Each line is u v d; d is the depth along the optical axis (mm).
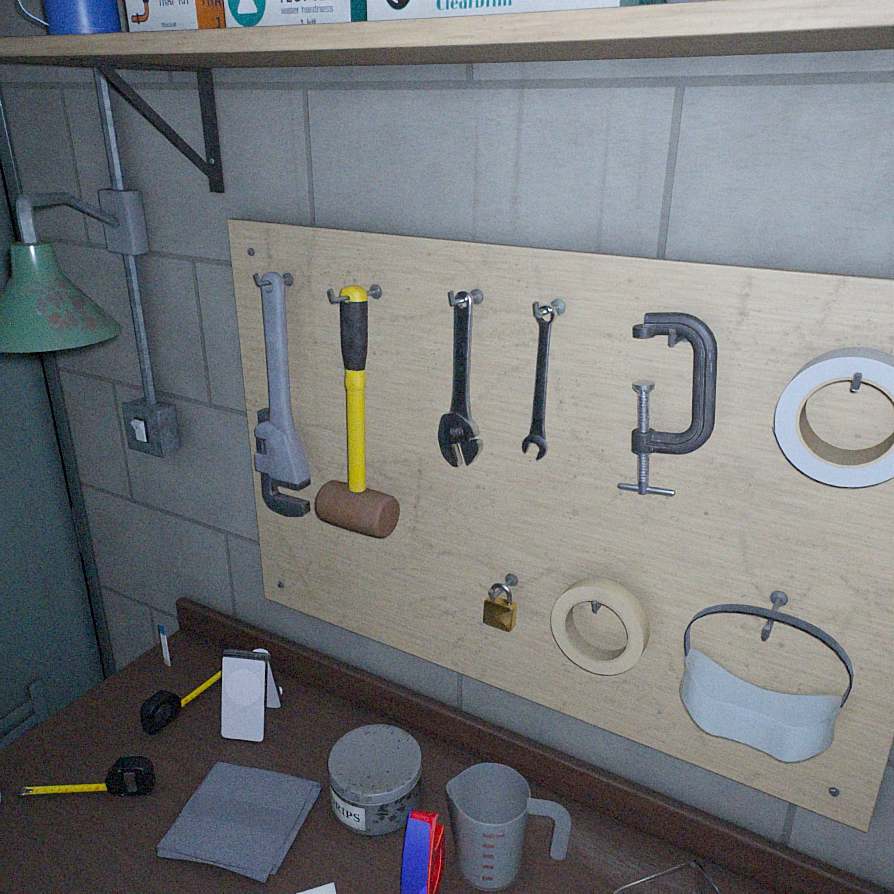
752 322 756
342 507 1003
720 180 748
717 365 787
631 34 543
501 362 910
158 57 805
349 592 1172
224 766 1119
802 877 938
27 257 761
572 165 814
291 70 946
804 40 563
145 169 1122
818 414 754
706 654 902
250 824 1023
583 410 877
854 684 826
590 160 803
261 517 1217
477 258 881
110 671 1640
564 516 937
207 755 1156
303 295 1026
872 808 863
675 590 895
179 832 1016
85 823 1048
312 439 1105
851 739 849
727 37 537
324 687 1278
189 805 1056
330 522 1032
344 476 1098
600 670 926
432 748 1170
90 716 1229
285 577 1236
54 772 1127
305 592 1223
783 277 730
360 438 982
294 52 700
